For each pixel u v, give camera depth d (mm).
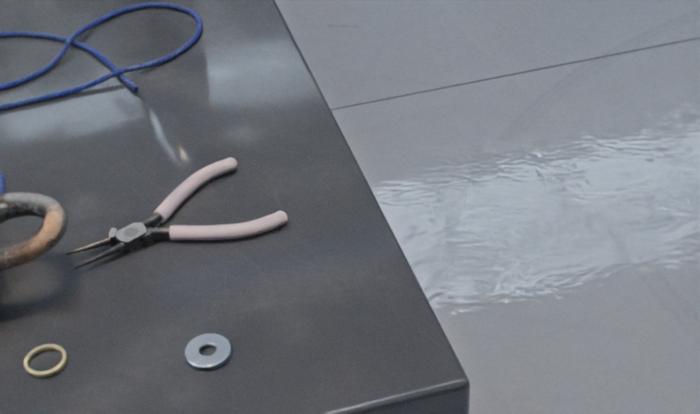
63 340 575
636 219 1849
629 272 1746
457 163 2000
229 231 629
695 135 2032
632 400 1537
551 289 1724
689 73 2202
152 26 841
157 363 558
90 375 554
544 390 1559
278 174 682
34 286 610
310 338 567
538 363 1601
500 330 1658
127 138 721
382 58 2307
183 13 855
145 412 533
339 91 2213
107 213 659
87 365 560
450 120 2111
